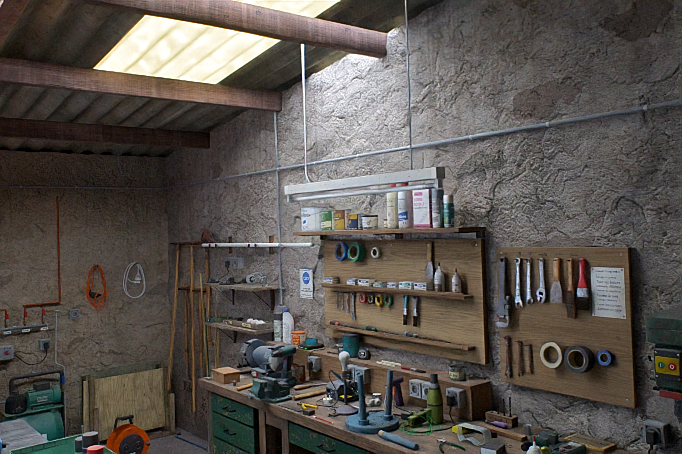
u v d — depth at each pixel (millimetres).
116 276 6045
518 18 3130
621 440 2783
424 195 3458
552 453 2649
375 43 3812
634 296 2723
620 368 2732
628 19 2718
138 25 3520
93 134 5020
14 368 5493
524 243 3136
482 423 3085
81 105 4648
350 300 4108
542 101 3046
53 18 3282
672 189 2602
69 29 3508
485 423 3142
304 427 3433
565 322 2928
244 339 5239
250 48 4069
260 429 3801
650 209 2664
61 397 5607
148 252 6241
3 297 5460
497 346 3274
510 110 3183
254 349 4370
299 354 4320
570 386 2915
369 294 3929
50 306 5685
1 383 5433
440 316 3512
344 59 4174
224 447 4117
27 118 4914
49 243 5692
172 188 6263
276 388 3667
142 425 5997
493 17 3248
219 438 4191
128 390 5897
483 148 3320
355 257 3965
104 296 5970
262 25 3335
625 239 2750
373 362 3809
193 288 5790
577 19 2903
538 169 3068
